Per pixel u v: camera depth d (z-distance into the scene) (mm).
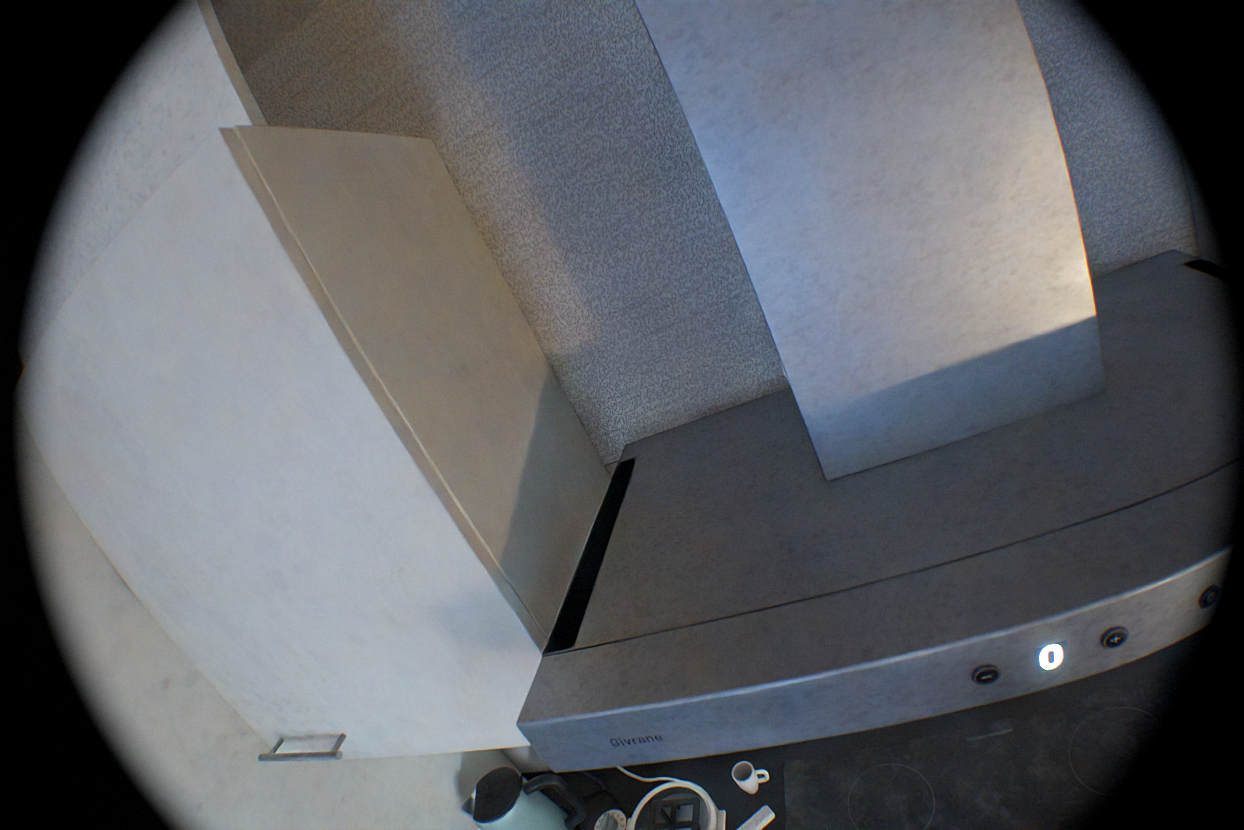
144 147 430
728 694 342
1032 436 421
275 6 588
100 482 581
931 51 348
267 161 414
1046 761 770
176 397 495
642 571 506
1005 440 434
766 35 364
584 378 802
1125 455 350
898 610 337
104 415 529
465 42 637
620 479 718
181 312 451
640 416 812
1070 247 383
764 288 440
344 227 482
